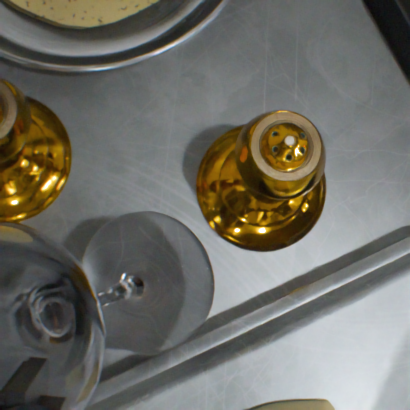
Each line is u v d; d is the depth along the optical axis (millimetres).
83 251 503
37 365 247
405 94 556
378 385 523
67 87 516
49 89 514
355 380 521
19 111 423
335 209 536
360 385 521
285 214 515
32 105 505
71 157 509
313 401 500
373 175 543
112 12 515
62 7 511
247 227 514
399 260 509
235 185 509
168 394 499
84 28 517
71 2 512
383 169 545
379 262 499
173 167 521
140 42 527
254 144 441
